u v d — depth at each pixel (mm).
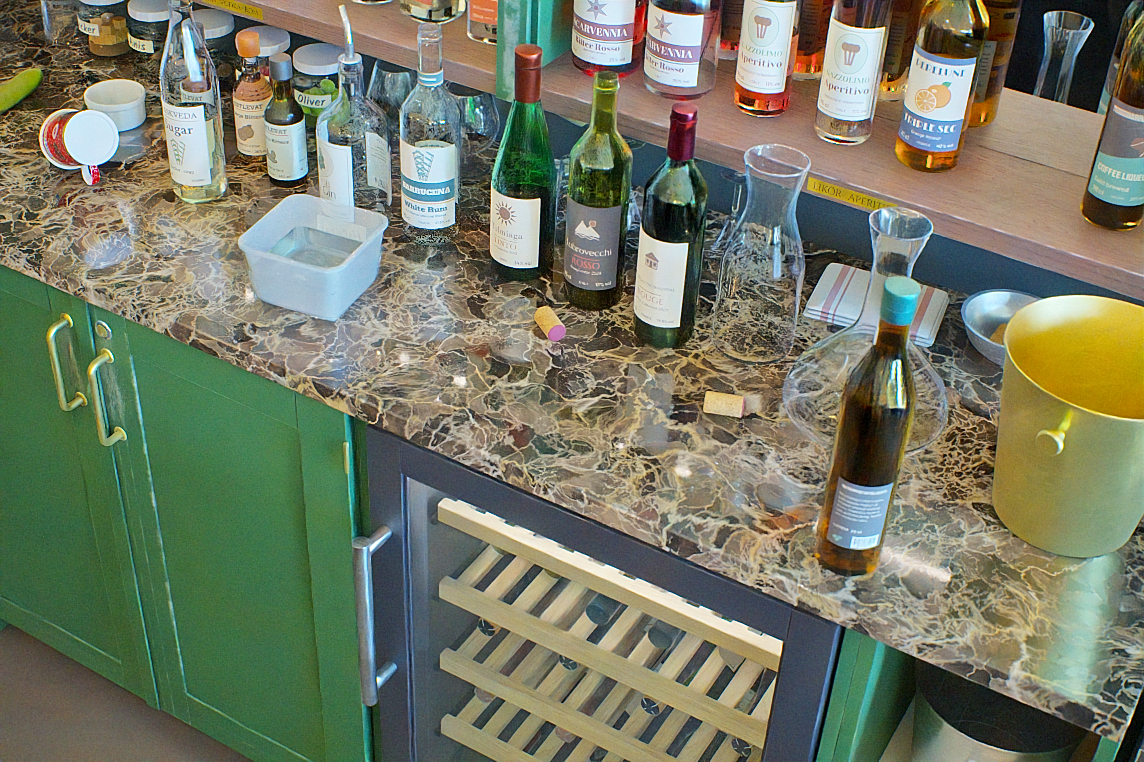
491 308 1871
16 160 2113
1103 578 1534
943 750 1701
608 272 1840
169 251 1942
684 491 1613
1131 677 1426
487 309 1869
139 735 2471
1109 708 1394
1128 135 1605
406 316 1849
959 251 1924
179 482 2039
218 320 1825
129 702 2525
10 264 1942
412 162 1904
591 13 1869
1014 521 1570
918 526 1585
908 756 1886
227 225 1998
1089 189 1672
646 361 1797
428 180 1913
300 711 2182
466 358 1786
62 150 1999
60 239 1954
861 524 1471
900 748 1896
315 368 1757
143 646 2310
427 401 1717
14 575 2436
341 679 2073
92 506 2185
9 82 2222
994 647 1451
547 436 1677
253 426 1886
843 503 1464
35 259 1914
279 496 1934
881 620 1475
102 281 1881
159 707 2392
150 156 2137
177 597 2198
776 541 1557
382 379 1746
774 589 1528
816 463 1660
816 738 1670
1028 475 1518
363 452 1826
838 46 1736
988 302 1866
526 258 1897
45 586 2399
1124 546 1574
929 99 1707
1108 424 1421
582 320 1859
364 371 1757
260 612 2101
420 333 1822
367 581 1837
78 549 2280
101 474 2126
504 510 1723
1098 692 1410
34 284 1972
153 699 2383
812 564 1532
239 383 1849
